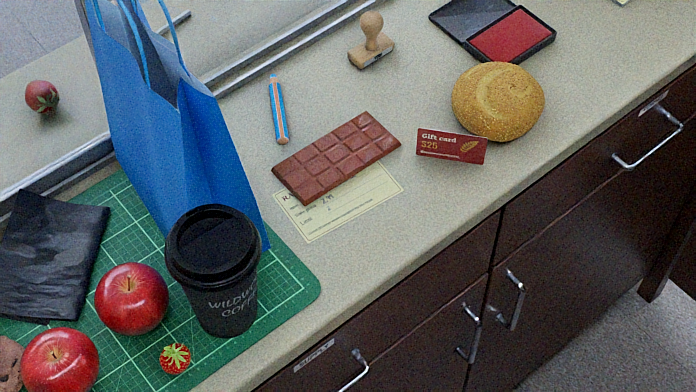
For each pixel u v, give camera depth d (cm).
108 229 112.9
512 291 146.0
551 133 121.0
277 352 103.7
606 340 208.5
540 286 154.7
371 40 125.8
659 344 207.9
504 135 117.5
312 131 121.5
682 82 134.6
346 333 112.7
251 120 122.7
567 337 194.0
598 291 185.1
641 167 148.1
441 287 124.2
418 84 126.0
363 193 115.8
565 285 165.1
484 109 117.5
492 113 117.1
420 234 112.3
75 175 116.4
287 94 125.2
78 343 96.8
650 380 203.0
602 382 202.9
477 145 115.2
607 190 144.1
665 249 197.8
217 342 104.1
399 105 123.9
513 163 118.3
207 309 97.7
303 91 125.5
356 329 114.0
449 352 145.1
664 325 210.5
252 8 134.6
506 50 127.5
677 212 185.4
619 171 142.8
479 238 121.5
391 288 113.8
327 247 111.4
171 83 113.5
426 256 112.6
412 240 111.9
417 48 129.8
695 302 213.8
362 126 120.8
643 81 125.9
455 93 120.3
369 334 118.0
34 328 105.4
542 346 184.3
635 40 130.3
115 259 110.4
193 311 106.4
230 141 93.7
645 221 173.0
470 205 114.7
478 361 160.0
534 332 172.6
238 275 92.4
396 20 132.9
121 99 100.0
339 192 115.9
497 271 134.5
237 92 125.5
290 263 109.9
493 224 121.5
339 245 111.6
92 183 117.1
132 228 112.9
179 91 89.8
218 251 93.0
